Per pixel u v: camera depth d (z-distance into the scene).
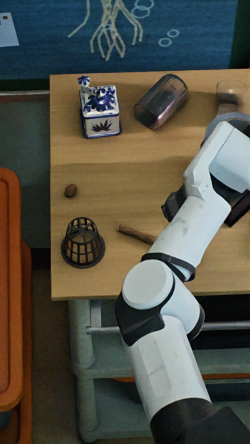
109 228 2.075
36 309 3.024
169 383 1.490
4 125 2.489
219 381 2.616
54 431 2.857
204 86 2.235
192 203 1.652
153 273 1.575
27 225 2.890
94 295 2.008
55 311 3.022
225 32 2.212
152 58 2.275
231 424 1.441
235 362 2.405
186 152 2.158
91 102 2.122
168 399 1.475
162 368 1.508
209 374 2.490
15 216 2.425
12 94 2.350
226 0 2.128
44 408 2.887
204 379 2.599
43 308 3.026
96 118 2.121
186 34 2.212
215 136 1.666
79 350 2.321
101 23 2.172
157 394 1.489
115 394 2.801
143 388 1.514
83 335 2.254
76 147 2.163
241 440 1.426
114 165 2.143
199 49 2.256
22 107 2.432
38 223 2.883
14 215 2.426
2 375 2.256
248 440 1.430
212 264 2.039
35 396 2.903
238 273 2.030
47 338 2.983
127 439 2.847
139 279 1.581
